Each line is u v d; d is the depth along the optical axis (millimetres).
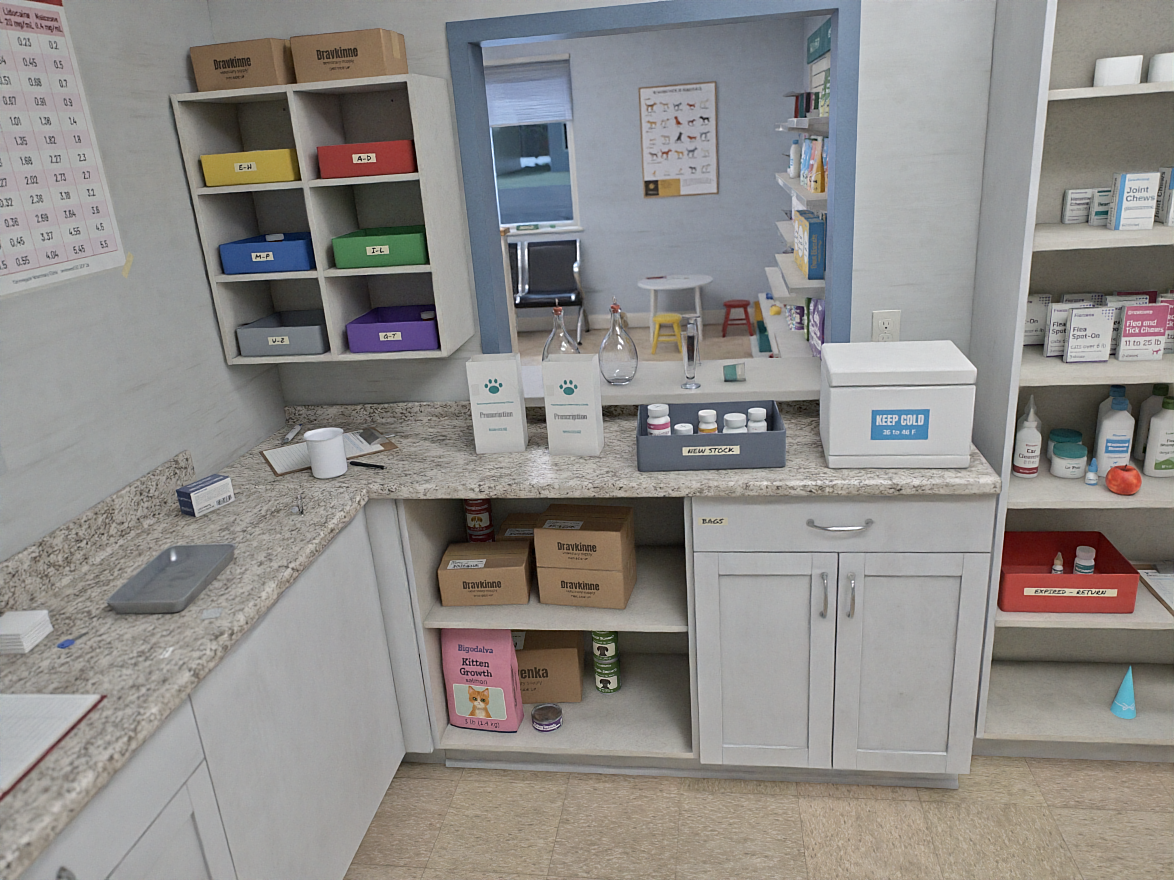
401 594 2188
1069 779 2248
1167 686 2367
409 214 2338
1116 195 1905
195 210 2141
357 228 2358
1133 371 1931
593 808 2269
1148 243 1809
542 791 2341
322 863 1866
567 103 7314
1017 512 2374
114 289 1874
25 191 1636
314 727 1841
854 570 1989
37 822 1067
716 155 7176
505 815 2268
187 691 1353
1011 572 2349
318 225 2128
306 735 1805
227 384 2296
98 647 1447
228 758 1522
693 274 7388
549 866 2099
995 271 2025
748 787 2301
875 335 2275
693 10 2071
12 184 1606
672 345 7021
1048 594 2139
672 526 2536
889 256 2208
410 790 2381
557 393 2107
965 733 2093
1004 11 1929
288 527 1859
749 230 7357
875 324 2266
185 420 2114
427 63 2209
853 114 2098
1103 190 1990
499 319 2435
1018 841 2071
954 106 2072
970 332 2236
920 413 1874
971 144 2094
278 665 1697
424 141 2033
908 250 2197
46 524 1674
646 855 2110
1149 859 1996
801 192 3740
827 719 2134
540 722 2355
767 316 5460
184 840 1408
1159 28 1948
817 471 1946
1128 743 2277
